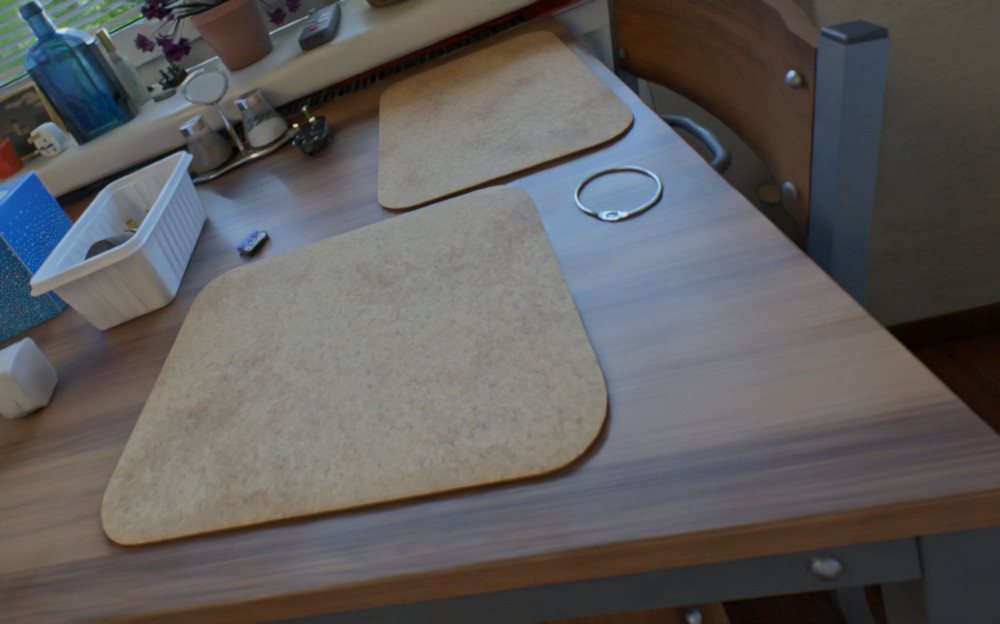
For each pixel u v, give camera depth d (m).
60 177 0.845
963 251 0.796
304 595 0.233
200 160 0.722
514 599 0.225
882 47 0.282
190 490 0.300
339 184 0.549
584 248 0.332
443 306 0.337
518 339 0.292
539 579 0.211
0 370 0.419
